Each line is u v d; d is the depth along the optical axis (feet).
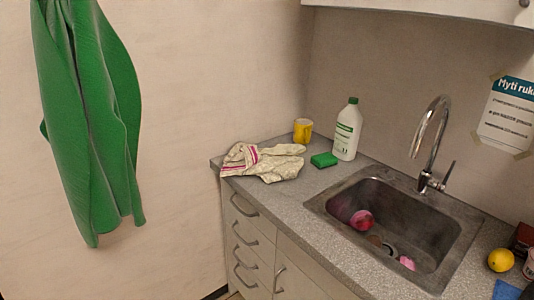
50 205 2.342
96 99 1.890
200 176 3.414
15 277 2.268
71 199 2.061
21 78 1.859
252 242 3.221
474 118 2.491
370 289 1.834
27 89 1.917
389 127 3.252
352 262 2.048
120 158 2.128
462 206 2.668
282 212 2.538
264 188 2.862
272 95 3.696
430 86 2.748
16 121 1.935
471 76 2.413
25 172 2.104
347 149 3.348
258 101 3.572
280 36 3.402
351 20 3.245
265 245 3.105
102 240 2.834
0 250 2.102
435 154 2.641
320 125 4.126
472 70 2.392
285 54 3.570
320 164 3.201
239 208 3.081
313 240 2.242
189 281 4.020
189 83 2.850
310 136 3.829
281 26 3.352
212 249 4.088
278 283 3.122
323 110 3.998
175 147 3.028
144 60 2.464
